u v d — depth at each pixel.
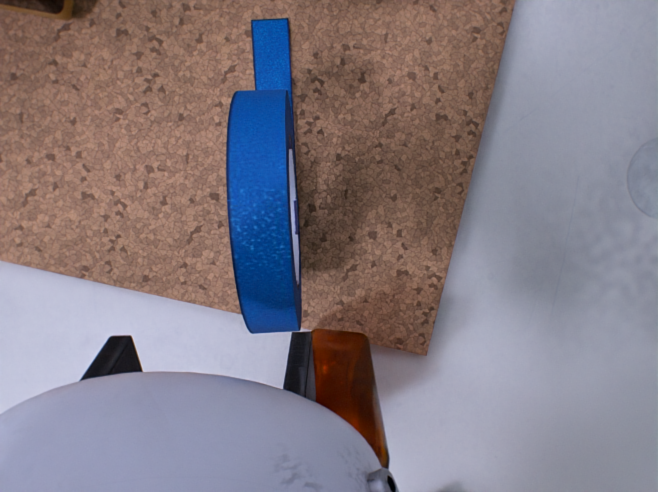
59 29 0.225
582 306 0.252
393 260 0.240
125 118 0.229
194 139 0.231
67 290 0.237
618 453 0.258
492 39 0.236
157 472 0.055
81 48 0.226
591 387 0.255
